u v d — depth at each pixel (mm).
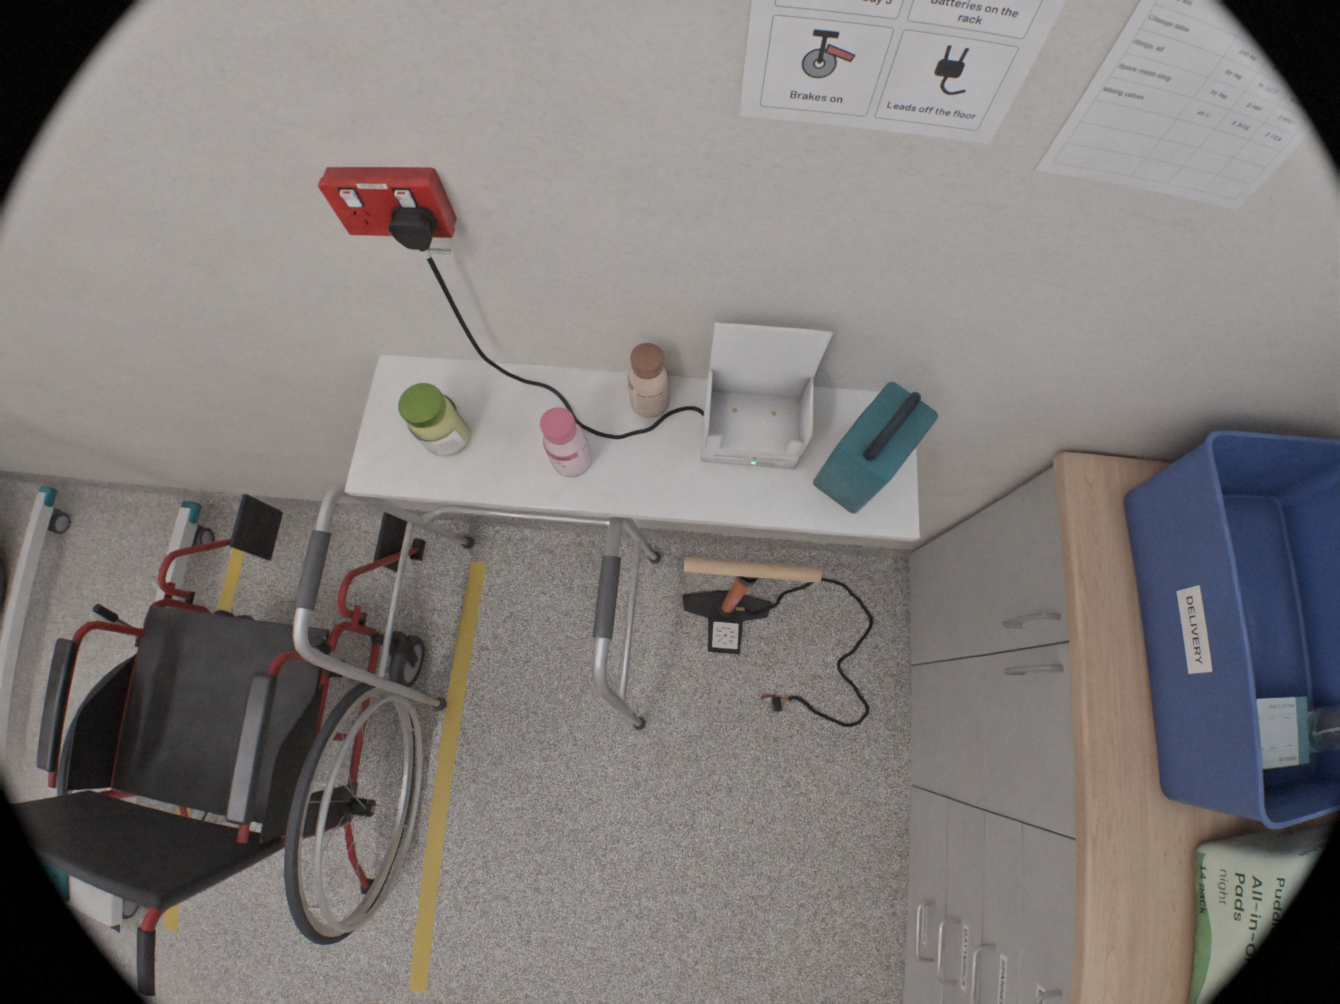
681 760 1714
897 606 1848
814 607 1845
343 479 1589
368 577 1856
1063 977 860
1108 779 873
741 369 798
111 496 1919
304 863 1609
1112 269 622
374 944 1552
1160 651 893
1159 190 512
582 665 1788
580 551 1888
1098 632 940
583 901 1601
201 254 714
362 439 895
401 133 536
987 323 741
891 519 867
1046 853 974
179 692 1282
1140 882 827
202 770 1234
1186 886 822
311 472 1553
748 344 740
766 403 857
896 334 783
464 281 749
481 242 678
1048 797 995
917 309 730
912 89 458
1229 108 415
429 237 605
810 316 763
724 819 1669
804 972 1550
